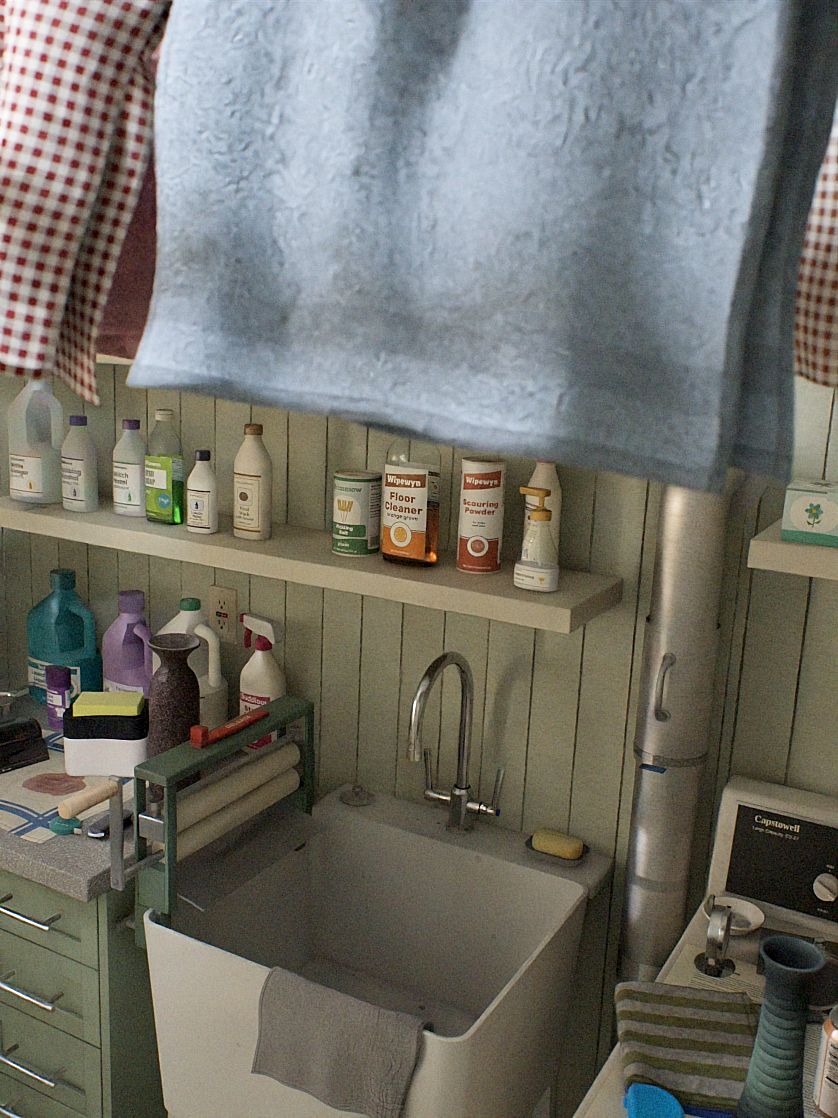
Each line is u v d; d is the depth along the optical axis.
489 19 0.597
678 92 0.557
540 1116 1.926
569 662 1.919
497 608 1.696
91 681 2.368
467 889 1.956
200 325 0.687
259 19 0.646
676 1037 1.337
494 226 0.600
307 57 0.643
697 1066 1.287
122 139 0.755
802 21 0.546
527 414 0.597
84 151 0.739
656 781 1.716
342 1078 1.517
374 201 0.635
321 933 2.123
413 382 0.642
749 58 0.537
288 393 0.687
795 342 0.817
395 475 1.823
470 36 0.606
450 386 0.630
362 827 2.051
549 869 1.888
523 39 0.578
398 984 2.053
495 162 0.596
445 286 0.630
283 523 2.167
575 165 0.575
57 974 1.845
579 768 1.946
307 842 2.081
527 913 1.904
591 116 0.568
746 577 1.743
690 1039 1.334
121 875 1.627
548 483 1.782
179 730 1.950
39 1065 1.913
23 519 2.175
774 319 0.579
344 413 0.664
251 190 0.671
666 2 0.550
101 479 2.384
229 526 2.114
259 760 1.903
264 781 1.901
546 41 0.570
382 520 2.054
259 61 0.653
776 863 1.661
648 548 1.813
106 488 2.381
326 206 0.648
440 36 0.610
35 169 0.730
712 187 0.560
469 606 1.720
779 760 1.769
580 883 1.847
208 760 1.732
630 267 0.582
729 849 1.696
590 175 0.574
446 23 0.608
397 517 1.834
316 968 2.108
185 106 0.672
